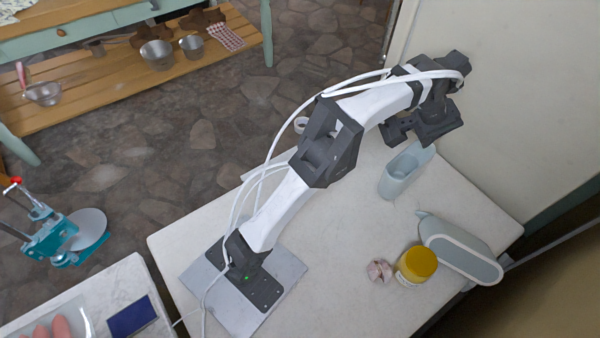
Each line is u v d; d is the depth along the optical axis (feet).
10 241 5.493
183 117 7.112
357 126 1.659
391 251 2.652
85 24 5.087
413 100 1.917
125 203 5.926
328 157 1.780
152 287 2.371
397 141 2.509
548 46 2.120
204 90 7.594
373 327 2.337
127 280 2.384
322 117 1.758
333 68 8.138
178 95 7.481
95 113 7.112
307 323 2.341
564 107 2.213
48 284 5.129
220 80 7.794
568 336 1.542
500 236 2.749
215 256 2.513
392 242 2.695
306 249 2.644
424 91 1.925
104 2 4.819
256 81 7.808
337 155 1.733
